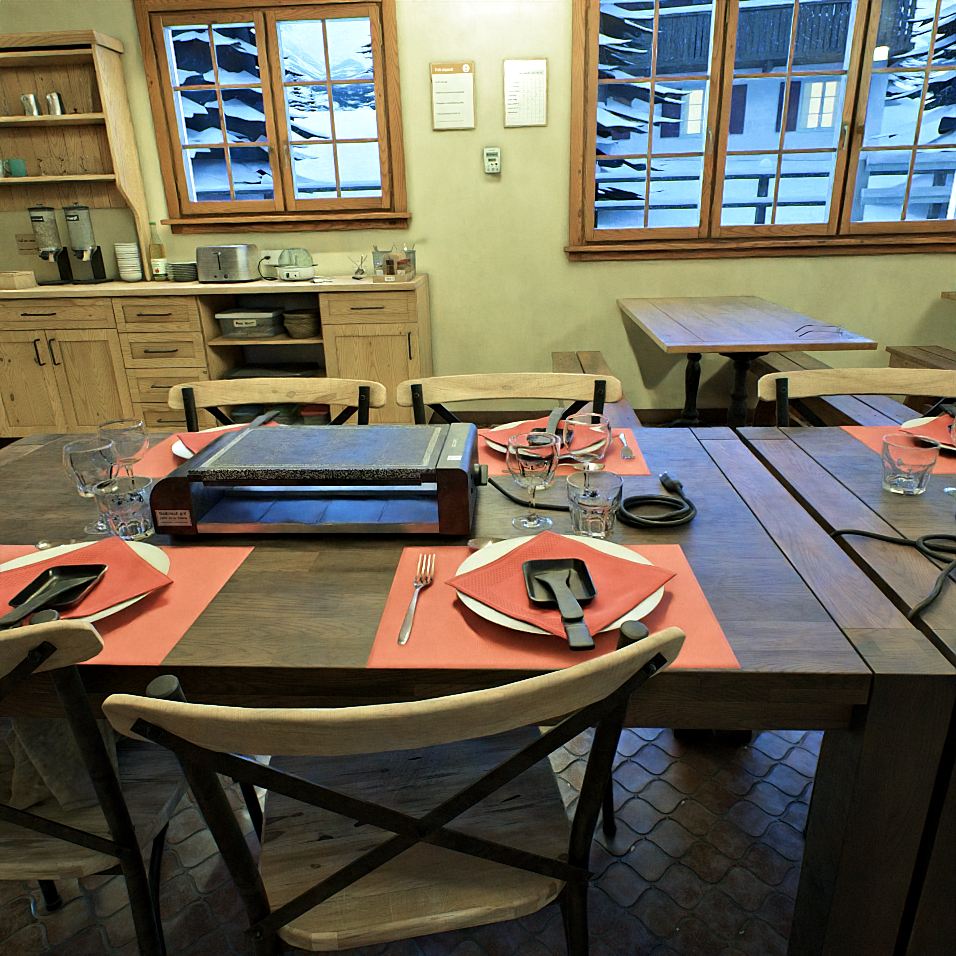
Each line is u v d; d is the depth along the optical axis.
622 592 0.889
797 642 0.804
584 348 4.226
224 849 0.730
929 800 0.800
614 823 1.510
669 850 1.467
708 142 3.778
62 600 0.913
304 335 3.862
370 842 0.941
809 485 1.248
